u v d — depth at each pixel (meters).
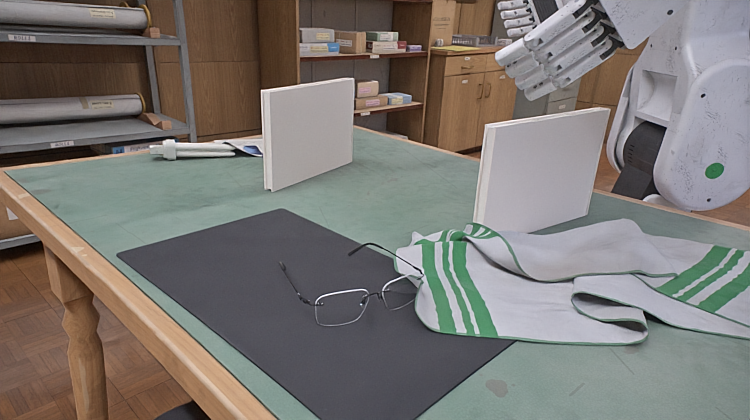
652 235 0.788
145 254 0.657
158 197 0.847
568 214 0.820
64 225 0.734
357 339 0.508
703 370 0.503
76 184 0.886
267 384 0.450
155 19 2.717
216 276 0.611
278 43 2.974
